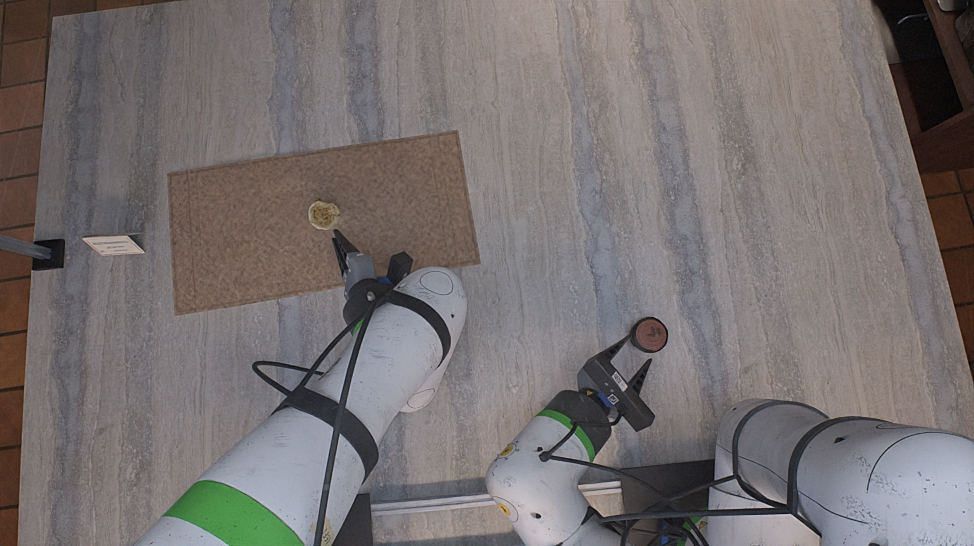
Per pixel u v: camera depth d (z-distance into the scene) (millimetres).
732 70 1032
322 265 968
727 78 1028
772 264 956
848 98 1016
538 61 1043
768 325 936
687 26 1052
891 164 988
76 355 950
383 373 514
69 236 994
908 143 996
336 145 1017
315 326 952
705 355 928
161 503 898
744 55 1037
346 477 429
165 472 908
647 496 861
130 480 906
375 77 1043
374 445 467
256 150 1019
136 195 1007
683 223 974
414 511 869
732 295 947
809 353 925
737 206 978
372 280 824
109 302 968
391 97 1034
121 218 998
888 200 975
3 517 1661
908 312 935
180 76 1054
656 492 611
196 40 1069
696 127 1010
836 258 956
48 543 888
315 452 416
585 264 963
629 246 968
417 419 917
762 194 982
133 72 1058
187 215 992
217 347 948
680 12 1058
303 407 447
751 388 915
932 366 916
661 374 923
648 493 862
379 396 498
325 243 976
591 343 936
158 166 1017
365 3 1076
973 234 1775
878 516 291
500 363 933
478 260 964
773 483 492
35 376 944
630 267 961
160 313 962
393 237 976
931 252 955
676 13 1058
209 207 994
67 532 891
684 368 924
